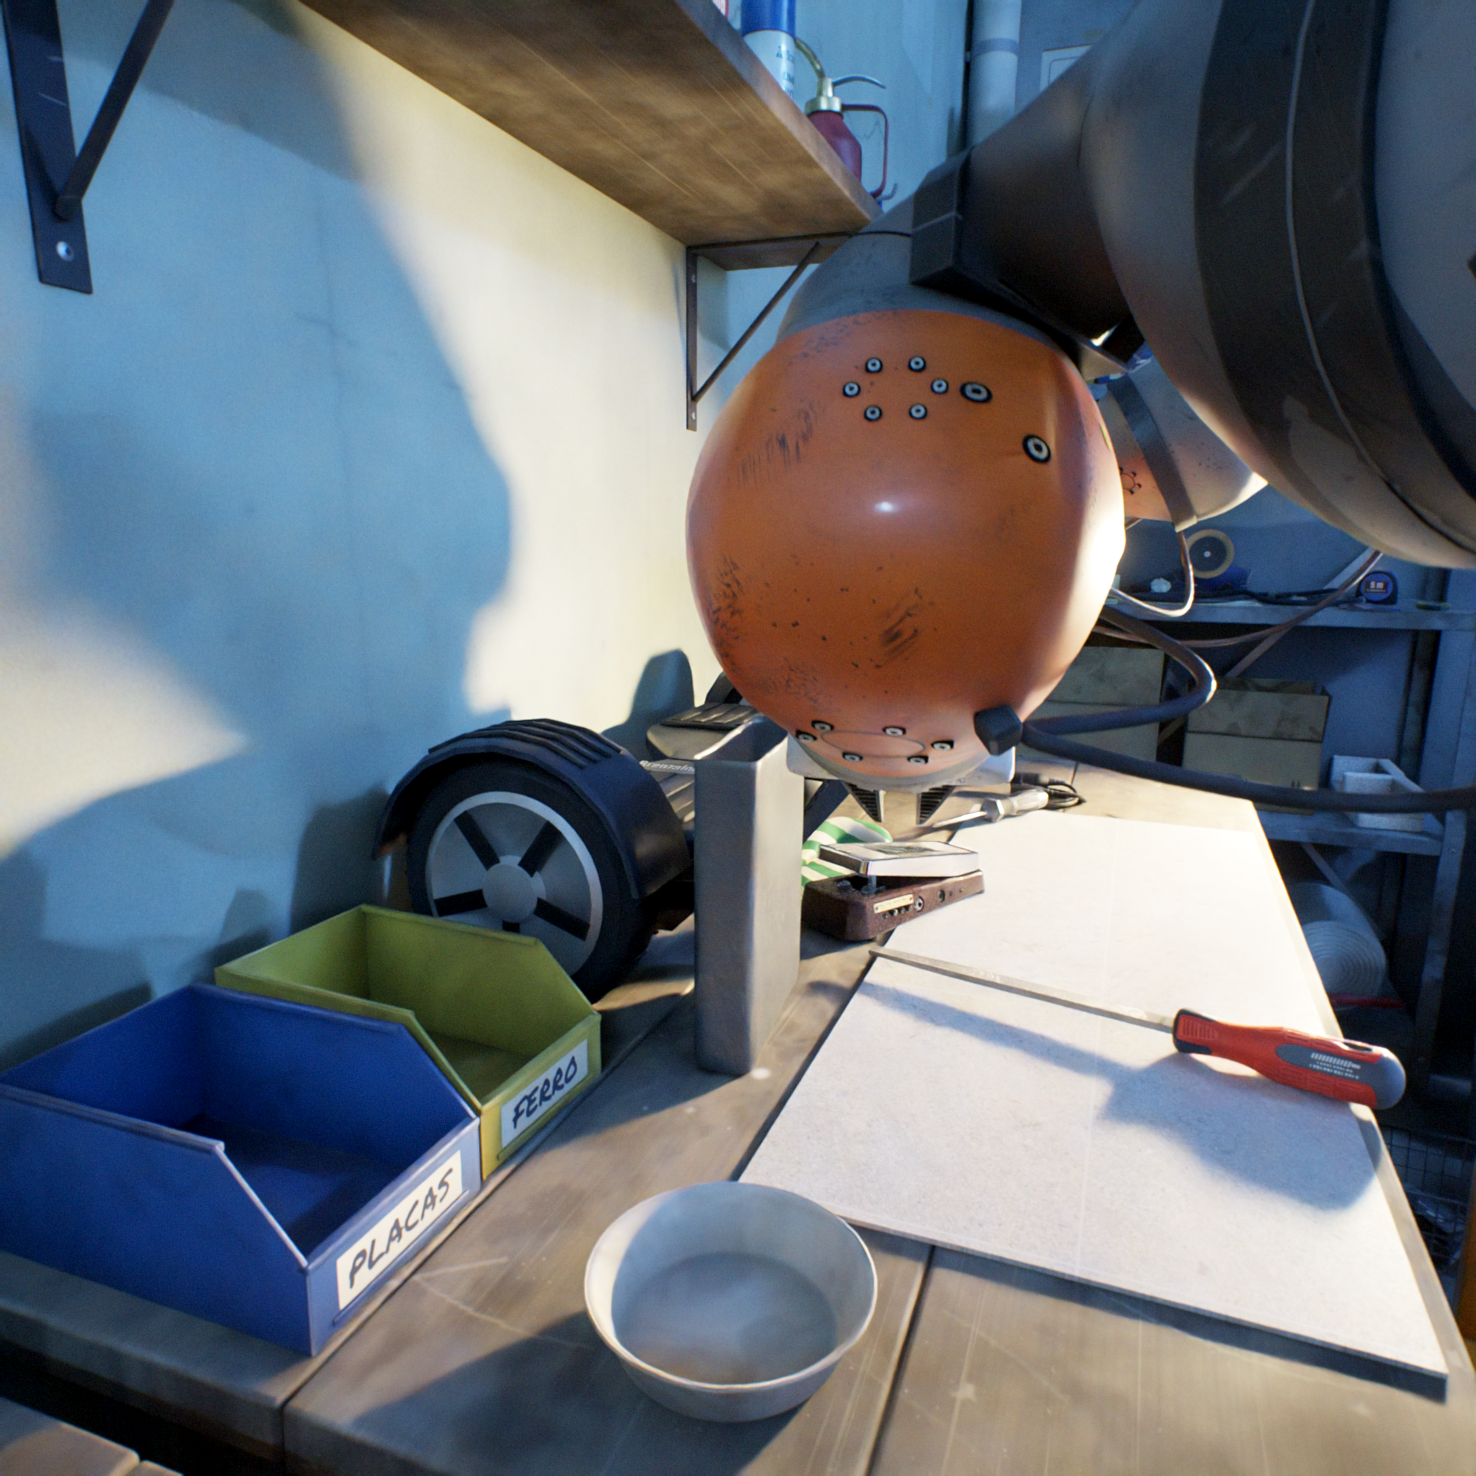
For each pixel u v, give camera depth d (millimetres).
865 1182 486
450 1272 431
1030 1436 357
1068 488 256
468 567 768
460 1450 350
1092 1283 427
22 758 473
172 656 540
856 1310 389
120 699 515
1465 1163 1887
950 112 2209
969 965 728
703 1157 509
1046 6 2292
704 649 1200
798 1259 432
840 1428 359
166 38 512
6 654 462
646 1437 355
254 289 570
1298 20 143
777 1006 641
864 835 989
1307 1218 467
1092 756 277
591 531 933
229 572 569
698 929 571
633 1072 587
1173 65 165
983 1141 520
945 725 290
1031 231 284
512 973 593
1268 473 185
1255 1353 395
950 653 258
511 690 834
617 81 677
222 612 567
